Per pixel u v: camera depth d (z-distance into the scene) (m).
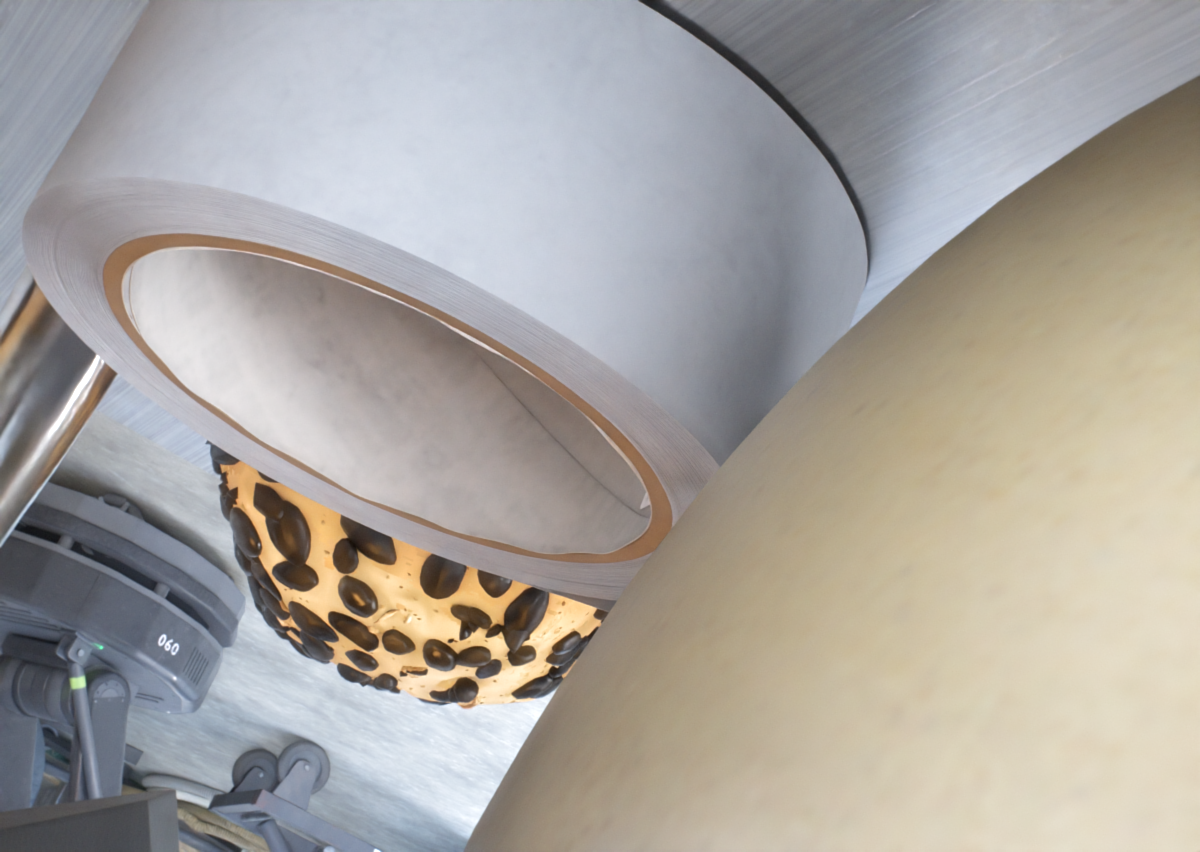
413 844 5.825
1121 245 0.169
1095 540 0.144
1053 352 0.162
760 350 0.290
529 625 0.406
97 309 0.326
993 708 0.139
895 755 0.141
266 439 0.349
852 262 0.310
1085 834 0.131
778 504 0.171
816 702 0.149
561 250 0.270
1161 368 0.154
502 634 0.410
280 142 0.271
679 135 0.281
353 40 0.277
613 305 0.272
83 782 3.943
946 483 0.157
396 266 0.270
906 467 0.162
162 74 0.287
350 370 0.358
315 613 0.423
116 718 3.985
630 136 0.277
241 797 5.215
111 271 0.310
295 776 5.138
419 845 5.804
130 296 0.320
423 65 0.274
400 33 0.276
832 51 0.276
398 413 0.359
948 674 0.143
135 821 0.224
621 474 0.341
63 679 3.970
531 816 0.170
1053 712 0.137
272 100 0.275
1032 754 0.136
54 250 0.312
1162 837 0.128
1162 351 0.155
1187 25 0.245
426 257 0.265
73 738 3.948
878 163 0.295
